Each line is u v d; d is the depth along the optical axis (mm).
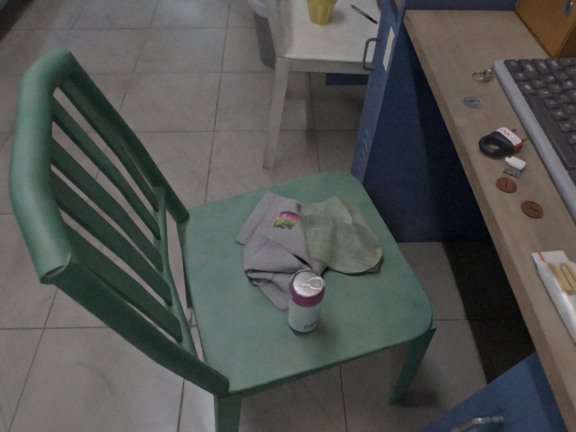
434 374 1046
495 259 1261
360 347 651
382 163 1006
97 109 548
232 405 637
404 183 1068
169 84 1796
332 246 740
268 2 1045
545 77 548
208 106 1704
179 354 452
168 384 1024
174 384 1024
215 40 2025
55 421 968
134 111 1680
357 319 680
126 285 417
